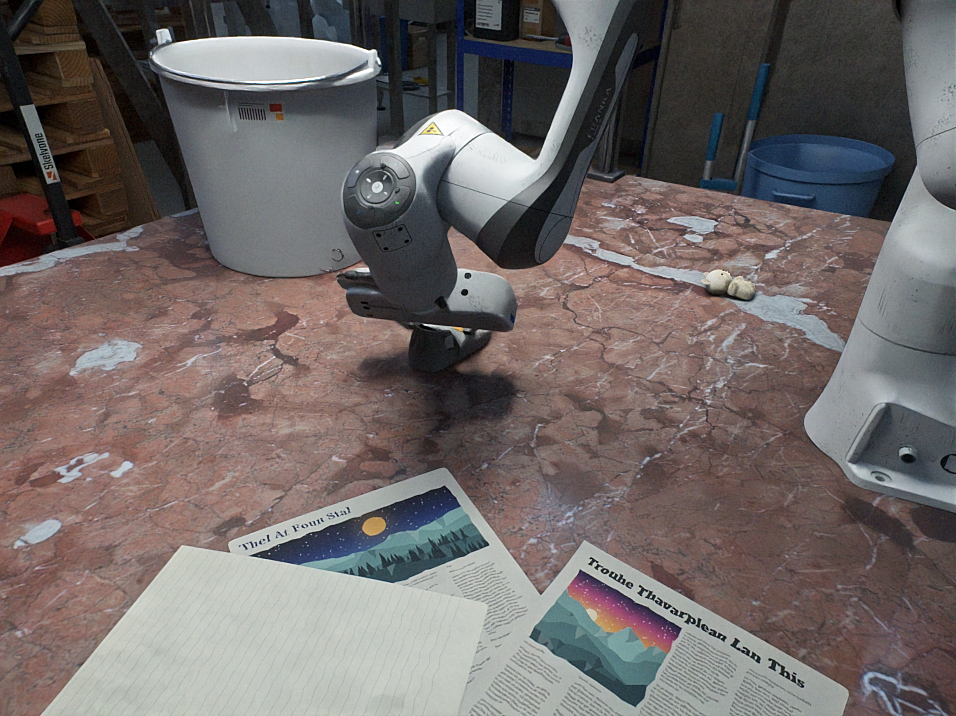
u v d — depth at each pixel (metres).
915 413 0.739
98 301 1.064
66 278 1.120
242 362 0.939
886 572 0.679
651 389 0.907
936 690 0.589
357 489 0.745
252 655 0.588
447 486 0.750
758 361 0.967
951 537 0.719
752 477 0.776
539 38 3.289
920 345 0.721
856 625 0.631
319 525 0.703
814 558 0.688
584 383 0.914
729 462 0.795
